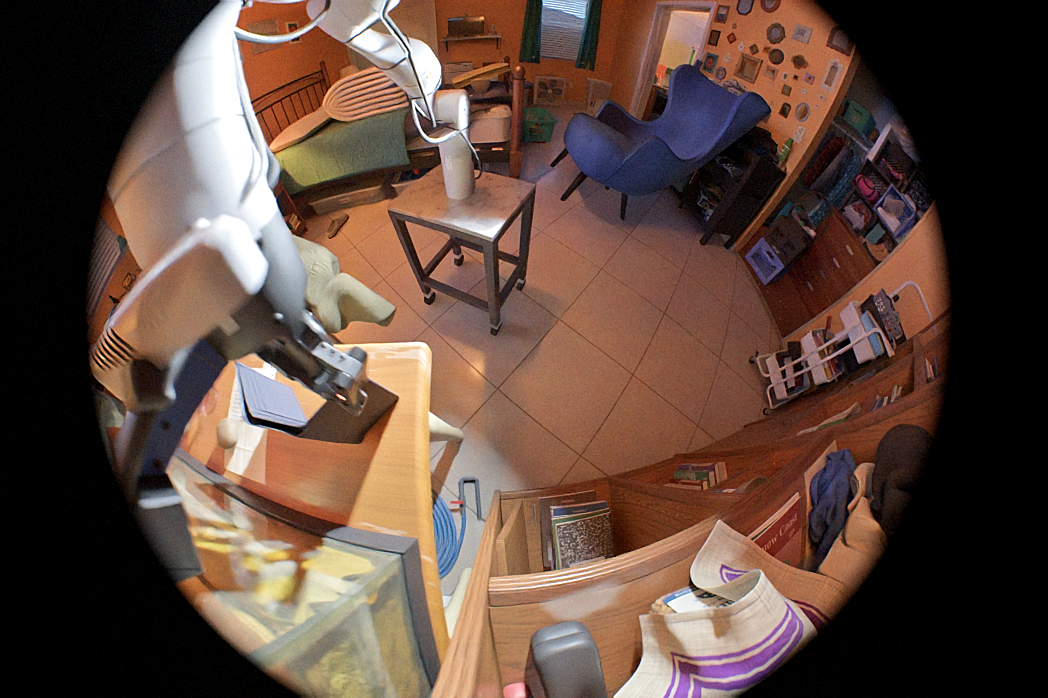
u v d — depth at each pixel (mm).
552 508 706
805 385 864
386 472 221
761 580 60
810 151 654
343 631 51
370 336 1106
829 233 1026
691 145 1213
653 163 1073
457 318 1180
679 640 68
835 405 412
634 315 1240
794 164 805
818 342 676
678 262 1475
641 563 182
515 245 1438
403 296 1228
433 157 1338
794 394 814
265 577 51
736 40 674
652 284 1356
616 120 1396
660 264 1447
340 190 1538
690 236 1646
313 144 1023
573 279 1333
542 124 2459
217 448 175
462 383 1028
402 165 1342
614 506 704
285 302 82
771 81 637
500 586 176
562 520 645
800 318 1341
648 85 2234
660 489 464
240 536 66
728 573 137
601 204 1721
